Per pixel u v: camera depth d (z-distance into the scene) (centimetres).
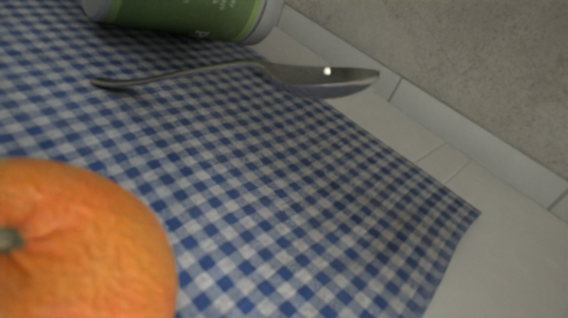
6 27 19.4
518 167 28.0
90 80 17.9
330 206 17.0
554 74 25.7
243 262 13.0
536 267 19.2
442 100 31.0
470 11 28.0
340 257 14.7
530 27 25.9
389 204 18.6
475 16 27.9
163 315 7.0
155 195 14.0
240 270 12.7
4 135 13.8
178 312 10.9
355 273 14.2
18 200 6.6
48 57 18.6
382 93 33.6
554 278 19.0
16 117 14.7
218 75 23.3
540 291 17.8
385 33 32.7
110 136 15.7
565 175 26.9
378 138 24.6
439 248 17.1
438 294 15.4
